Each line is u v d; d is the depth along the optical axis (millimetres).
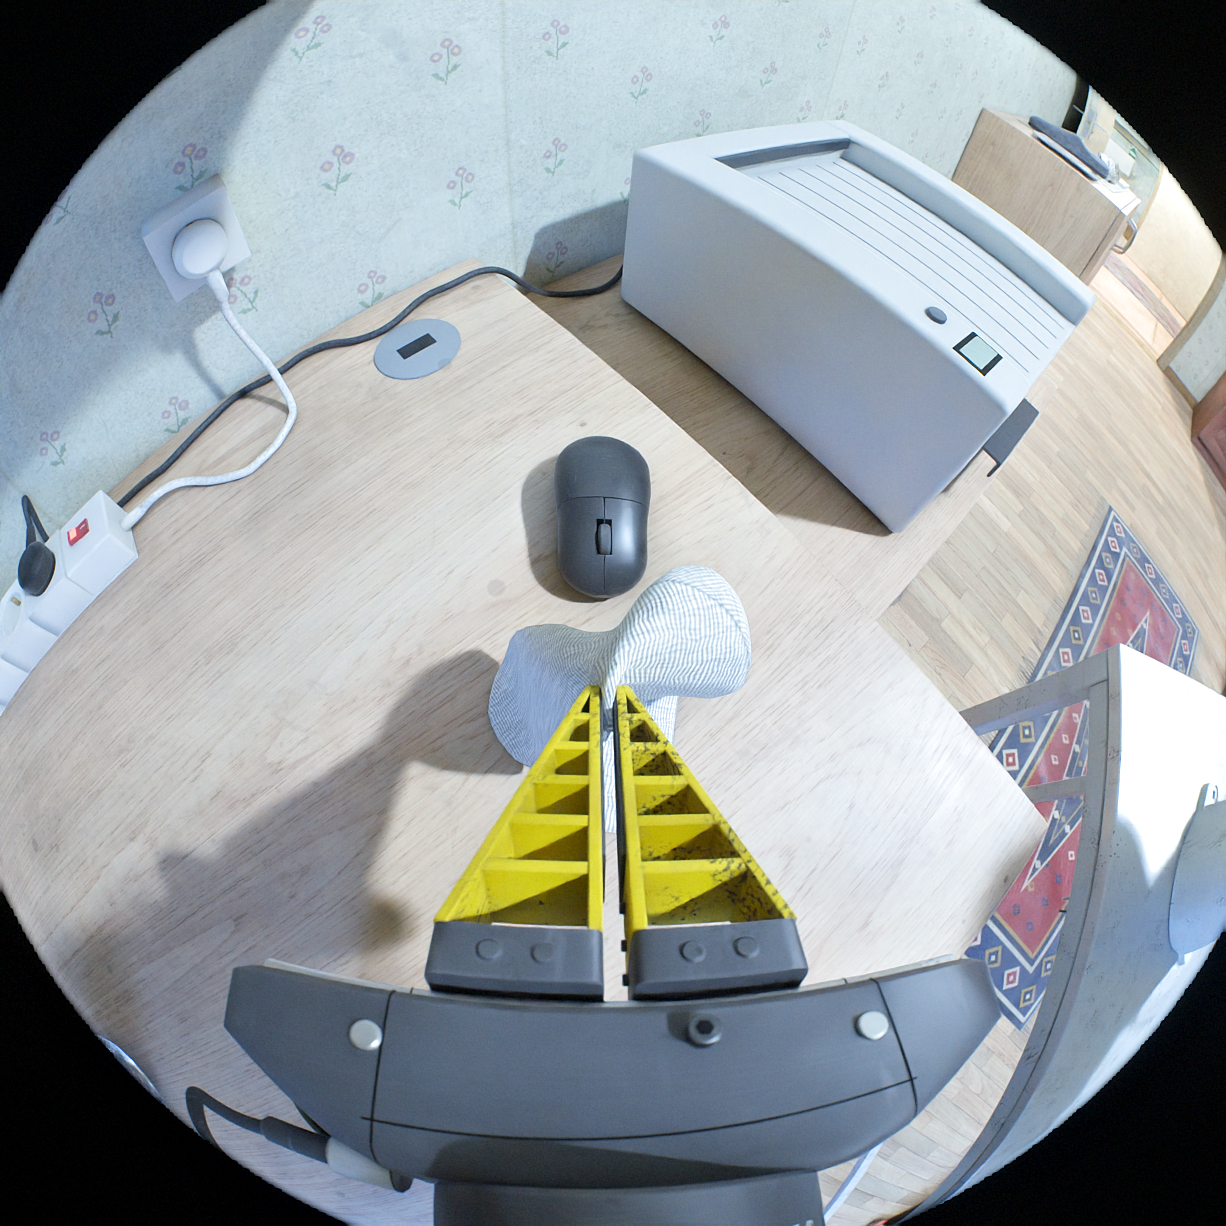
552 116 395
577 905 116
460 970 85
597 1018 75
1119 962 229
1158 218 2015
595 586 329
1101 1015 211
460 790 296
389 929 260
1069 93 852
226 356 373
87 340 252
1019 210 902
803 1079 63
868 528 478
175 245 233
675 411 512
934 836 299
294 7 152
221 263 267
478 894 109
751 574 361
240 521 351
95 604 314
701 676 202
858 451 442
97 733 278
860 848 296
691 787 139
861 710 330
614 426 400
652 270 493
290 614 328
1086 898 271
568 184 479
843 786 310
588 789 137
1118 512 1393
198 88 165
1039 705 419
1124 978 222
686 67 415
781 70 475
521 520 365
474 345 427
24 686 277
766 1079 64
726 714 324
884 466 428
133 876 244
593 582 328
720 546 367
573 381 416
